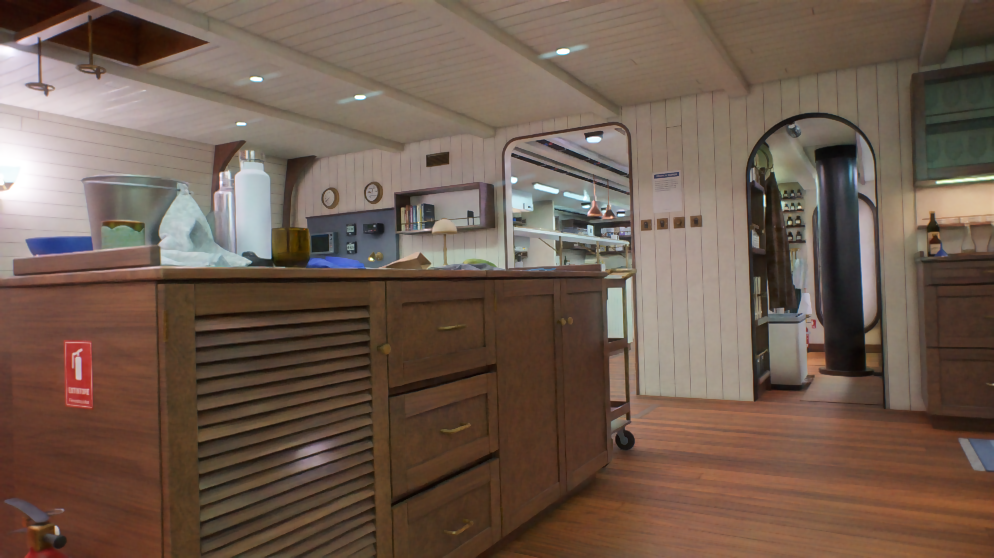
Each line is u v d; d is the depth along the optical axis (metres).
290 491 1.266
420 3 2.862
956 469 2.768
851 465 2.874
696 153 4.626
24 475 1.261
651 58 3.864
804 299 7.198
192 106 4.554
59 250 1.496
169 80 3.952
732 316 4.509
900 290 4.017
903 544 2.017
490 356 1.919
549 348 2.283
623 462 3.034
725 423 3.790
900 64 4.012
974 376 3.367
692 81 4.334
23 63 3.631
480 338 1.887
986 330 3.342
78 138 4.784
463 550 1.763
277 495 1.239
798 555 1.961
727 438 3.432
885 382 4.059
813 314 7.273
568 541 2.122
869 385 4.917
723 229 4.537
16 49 3.247
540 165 6.971
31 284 1.236
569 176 8.000
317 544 1.310
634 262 4.844
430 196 5.759
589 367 2.595
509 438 2.015
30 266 1.237
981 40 3.733
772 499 2.464
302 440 1.288
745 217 4.464
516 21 3.262
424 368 1.638
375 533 1.463
